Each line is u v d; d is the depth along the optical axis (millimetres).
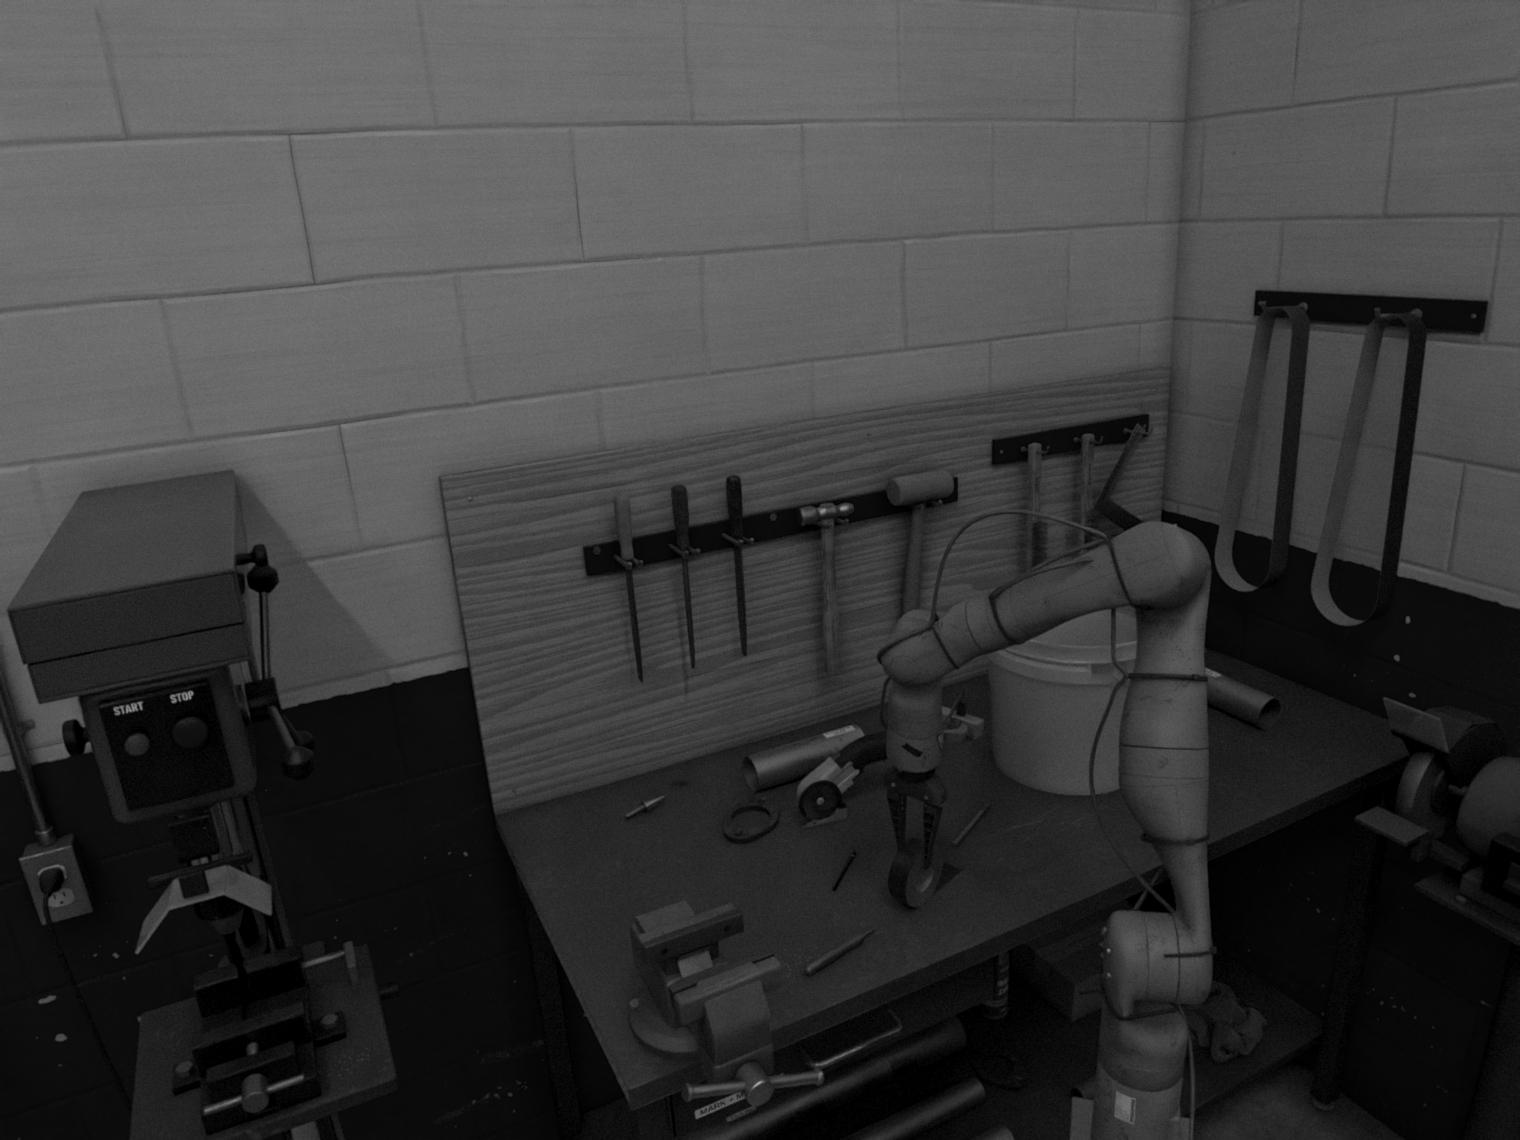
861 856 1583
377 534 1562
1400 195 1697
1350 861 2034
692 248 1666
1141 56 1965
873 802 1728
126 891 1531
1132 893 1500
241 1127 1072
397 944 1758
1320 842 2092
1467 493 1694
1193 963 1029
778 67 1649
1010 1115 1945
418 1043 1827
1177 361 2194
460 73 1443
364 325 1476
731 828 1659
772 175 1694
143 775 995
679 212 1640
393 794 1683
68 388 1331
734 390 1767
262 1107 1043
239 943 1304
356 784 1651
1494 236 1576
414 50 1409
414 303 1499
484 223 1512
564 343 1614
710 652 1859
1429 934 1902
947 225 1870
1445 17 1573
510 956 1865
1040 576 1157
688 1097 1048
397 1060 1817
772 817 1683
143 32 1264
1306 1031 2089
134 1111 1097
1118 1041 1074
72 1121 1583
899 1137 1879
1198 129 2030
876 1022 1400
